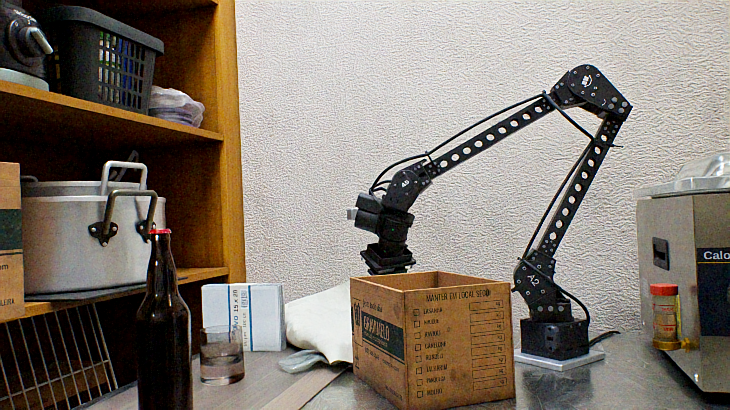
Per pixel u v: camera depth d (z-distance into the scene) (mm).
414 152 1608
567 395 931
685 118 1425
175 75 1703
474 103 1563
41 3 1613
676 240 976
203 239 1678
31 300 1054
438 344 887
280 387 1031
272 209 1726
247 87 1748
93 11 1205
